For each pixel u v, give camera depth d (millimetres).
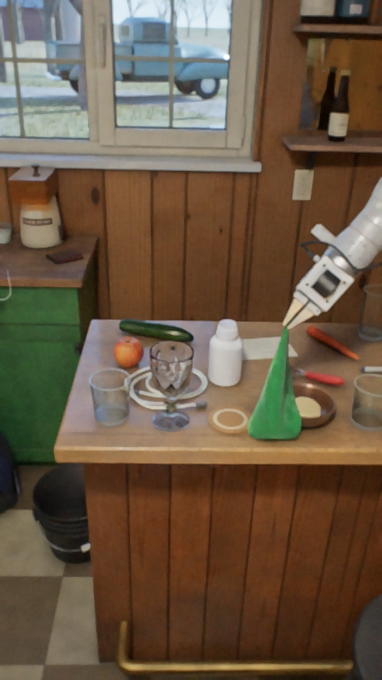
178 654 1657
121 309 2474
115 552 1456
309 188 2238
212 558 1473
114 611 1563
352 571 1506
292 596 1548
